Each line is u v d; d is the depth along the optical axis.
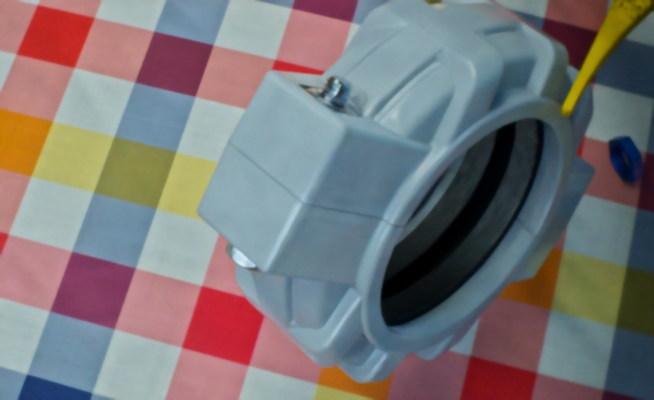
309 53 0.832
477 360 0.743
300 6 0.847
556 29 0.833
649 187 0.784
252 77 0.826
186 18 0.846
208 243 0.780
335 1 0.848
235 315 0.761
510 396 0.733
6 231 0.789
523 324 0.751
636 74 0.817
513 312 0.754
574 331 0.748
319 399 0.738
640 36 0.829
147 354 0.753
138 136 0.812
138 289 0.770
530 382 0.736
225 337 0.756
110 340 0.758
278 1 0.849
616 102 0.809
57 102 0.824
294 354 0.750
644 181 0.786
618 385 0.733
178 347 0.754
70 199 0.796
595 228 0.774
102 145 0.810
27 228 0.789
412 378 0.741
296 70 0.827
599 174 0.789
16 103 0.825
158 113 0.818
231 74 0.828
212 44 0.837
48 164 0.806
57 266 0.778
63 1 0.856
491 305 0.757
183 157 0.805
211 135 0.810
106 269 0.776
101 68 0.833
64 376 0.750
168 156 0.805
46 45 0.842
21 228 0.789
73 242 0.784
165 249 0.780
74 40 0.843
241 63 0.831
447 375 0.740
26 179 0.803
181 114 0.817
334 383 0.741
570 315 0.752
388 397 0.737
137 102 0.822
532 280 0.762
